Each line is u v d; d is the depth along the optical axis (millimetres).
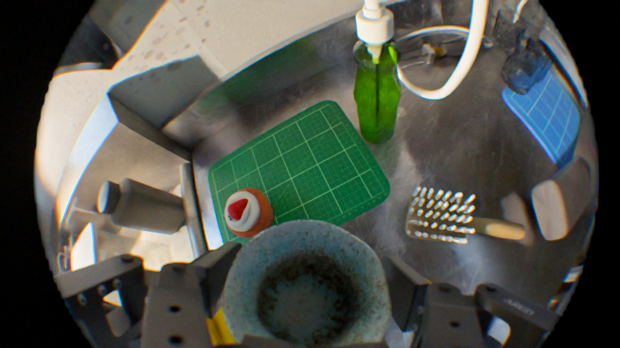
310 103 387
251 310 78
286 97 409
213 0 217
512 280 200
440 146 298
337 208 307
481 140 281
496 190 251
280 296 115
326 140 349
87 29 106
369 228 288
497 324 183
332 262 106
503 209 239
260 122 404
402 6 314
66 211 281
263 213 279
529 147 249
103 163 285
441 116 313
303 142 359
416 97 336
